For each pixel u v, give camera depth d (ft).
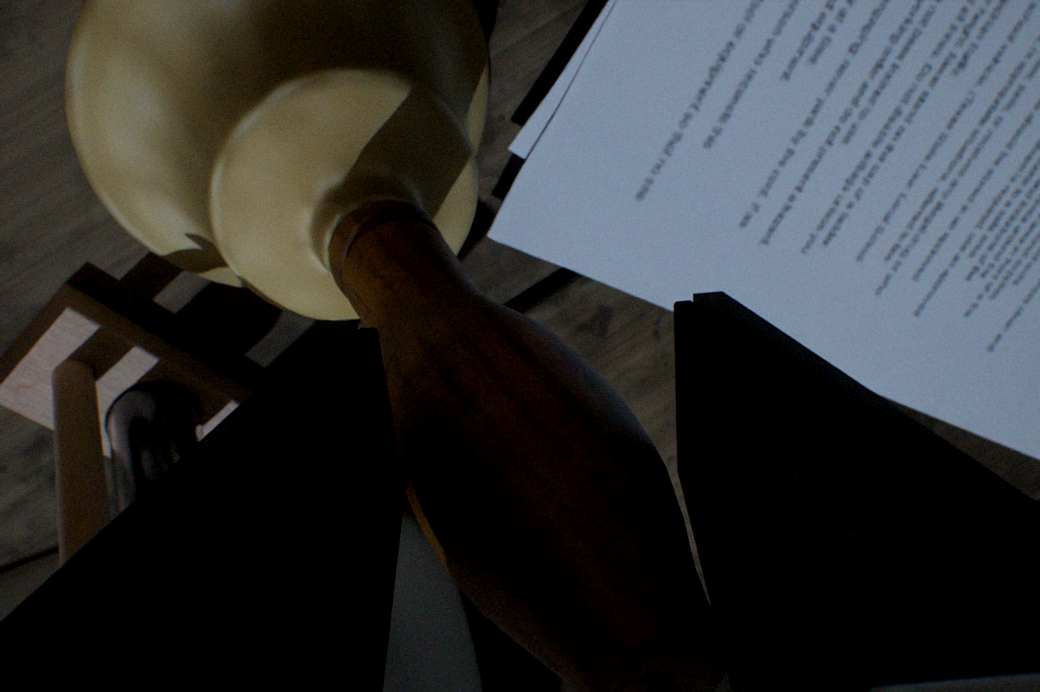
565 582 0.322
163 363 0.748
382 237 0.501
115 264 0.741
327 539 0.279
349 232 0.517
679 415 0.378
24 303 0.731
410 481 0.383
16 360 0.717
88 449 0.645
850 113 0.858
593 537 0.326
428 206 0.584
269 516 0.271
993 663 0.208
